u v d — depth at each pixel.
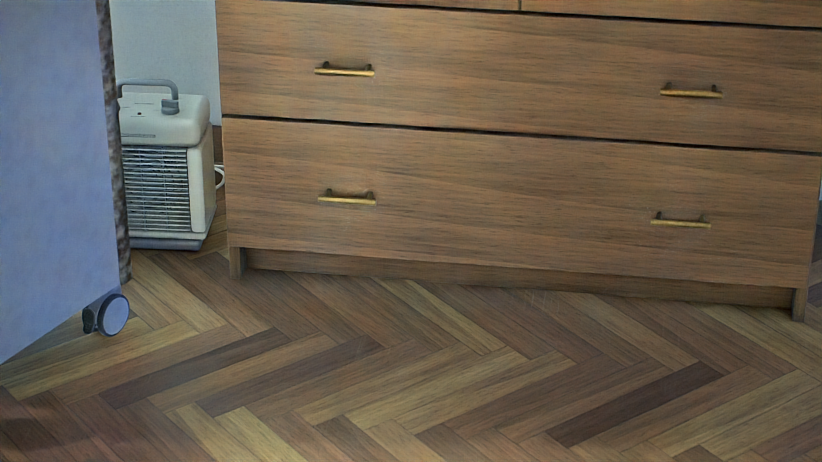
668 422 2.831
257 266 3.234
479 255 3.090
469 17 2.885
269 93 3.000
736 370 2.957
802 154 2.919
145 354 2.996
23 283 2.803
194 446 2.775
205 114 3.228
